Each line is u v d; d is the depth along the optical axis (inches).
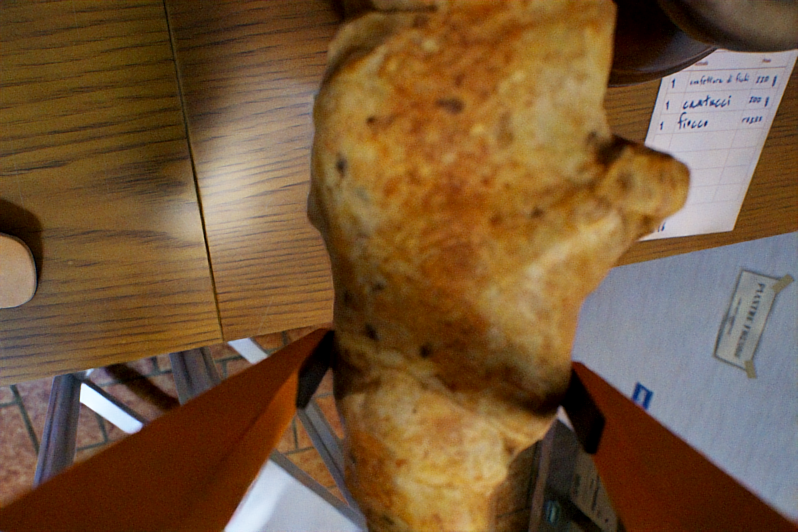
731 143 15.68
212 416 3.25
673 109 14.69
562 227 3.74
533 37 3.44
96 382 50.95
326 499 26.56
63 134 11.26
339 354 4.57
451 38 3.49
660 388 42.68
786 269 32.40
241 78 11.65
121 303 13.19
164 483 2.54
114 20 10.61
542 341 3.98
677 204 3.74
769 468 35.92
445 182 3.74
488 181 3.74
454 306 3.91
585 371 4.61
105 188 11.94
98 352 13.60
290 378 3.96
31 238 12.00
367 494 4.63
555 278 3.88
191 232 12.86
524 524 77.80
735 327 35.97
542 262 3.79
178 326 13.85
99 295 12.96
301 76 11.95
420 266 3.88
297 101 12.16
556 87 3.54
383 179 3.75
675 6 5.40
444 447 4.18
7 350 12.97
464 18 3.45
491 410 4.10
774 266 32.97
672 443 3.36
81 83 10.94
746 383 36.12
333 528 27.06
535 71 3.49
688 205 16.28
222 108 11.82
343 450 4.86
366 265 4.01
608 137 3.80
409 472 4.28
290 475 24.84
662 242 16.73
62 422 37.70
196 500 2.47
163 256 12.95
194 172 12.30
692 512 2.62
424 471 4.25
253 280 13.82
